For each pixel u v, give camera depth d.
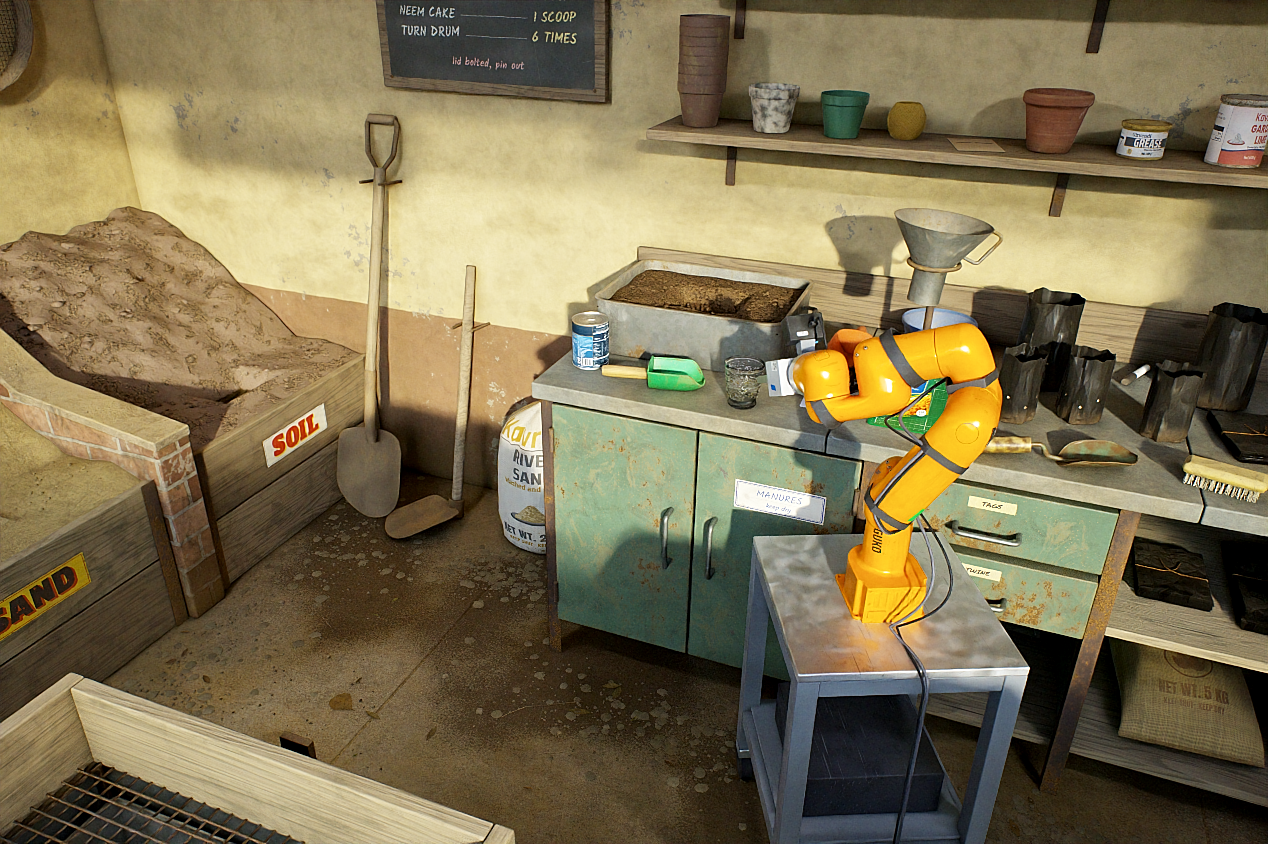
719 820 2.040
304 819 1.023
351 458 3.091
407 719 2.295
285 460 2.891
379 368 3.231
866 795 1.767
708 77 2.221
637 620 2.338
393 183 2.838
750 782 2.134
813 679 1.529
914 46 2.194
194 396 2.891
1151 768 2.034
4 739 1.030
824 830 1.758
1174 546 2.201
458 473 3.051
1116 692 2.232
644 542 2.225
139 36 3.019
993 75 2.158
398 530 2.995
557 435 2.189
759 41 2.317
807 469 1.978
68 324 2.805
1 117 2.827
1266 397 2.117
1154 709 2.070
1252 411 2.052
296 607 2.677
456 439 3.024
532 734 2.256
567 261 2.778
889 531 1.510
